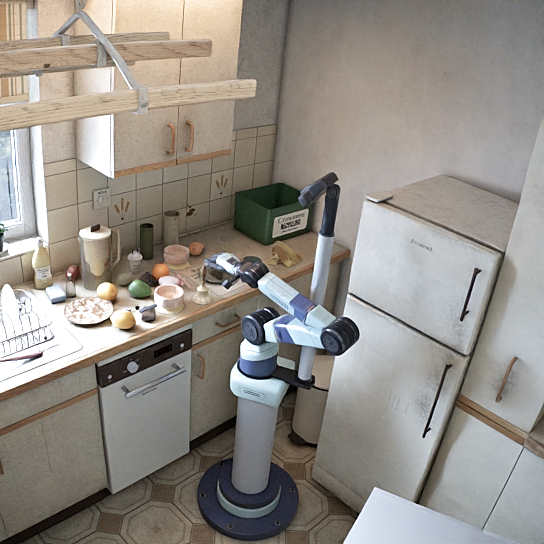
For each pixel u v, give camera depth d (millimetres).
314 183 1775
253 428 2250
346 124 2745
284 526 2425
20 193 2308
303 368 2112
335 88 2729
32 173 2298
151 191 2648
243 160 3003
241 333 2625
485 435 1950
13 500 1999
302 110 2922
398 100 2495
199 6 2044
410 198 2072
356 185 2807
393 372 2132
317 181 1768
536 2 1910
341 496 2556
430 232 1852
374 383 2219
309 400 2807
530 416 1794
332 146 2848
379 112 2587
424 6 2256
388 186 2670
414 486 2203
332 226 1848
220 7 2113
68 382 1990
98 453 2248
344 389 2351
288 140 3054
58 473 2123
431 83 2349
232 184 3019
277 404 2124
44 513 2148
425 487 2226
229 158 2924
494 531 2016
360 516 1622
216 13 2113
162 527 2383
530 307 1704
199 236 2919
